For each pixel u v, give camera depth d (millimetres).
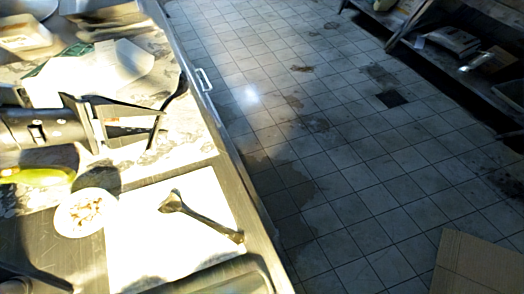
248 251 310
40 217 349
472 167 1136
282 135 1292
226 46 1752
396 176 1130
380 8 1569
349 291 889
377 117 1327
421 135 1248
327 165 1180
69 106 219
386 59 1588
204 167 381
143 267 302
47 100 478
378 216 1033
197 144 403
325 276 920
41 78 516
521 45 1117
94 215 310
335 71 1548
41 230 338
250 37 1799
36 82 509
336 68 1563
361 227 1012
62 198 361
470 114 1307
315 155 1214
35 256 319
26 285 287
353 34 1756
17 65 548
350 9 1943
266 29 1846
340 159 1194
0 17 612
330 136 1273
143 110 265
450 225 999
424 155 1184
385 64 1561
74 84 499
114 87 489
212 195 350
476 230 983
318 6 1992
